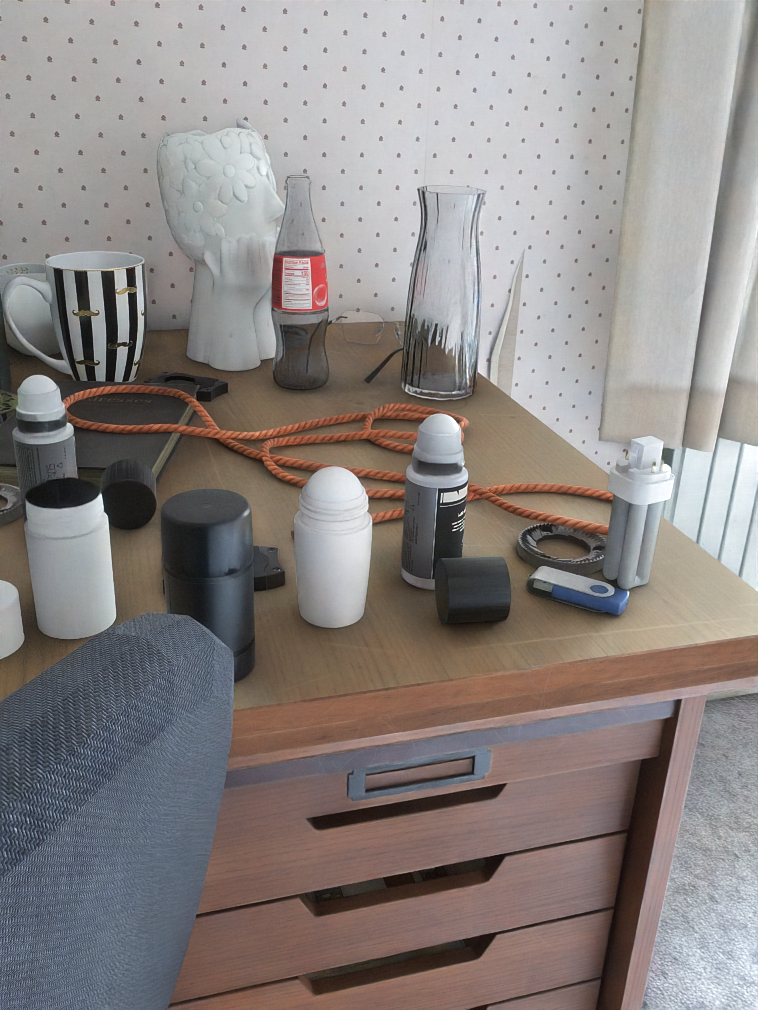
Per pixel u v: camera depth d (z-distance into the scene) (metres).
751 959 1.262
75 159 1.134
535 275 1.356
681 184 1.221
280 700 0.533
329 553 0.575
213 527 0.501
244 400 0.987
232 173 0.993
